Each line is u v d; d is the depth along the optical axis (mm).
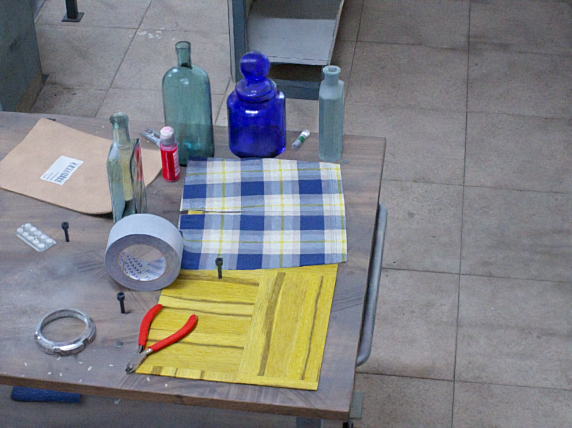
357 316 1865
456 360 2965
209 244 2001
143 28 4306
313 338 1824
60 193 2122
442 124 3785
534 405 2838
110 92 3971
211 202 2096
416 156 3651
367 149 2218
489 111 3840
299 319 1858
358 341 1824
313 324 1848
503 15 4340
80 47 4211
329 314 1866
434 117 3817
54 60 4145
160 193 2124
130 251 1999
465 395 2870
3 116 2331
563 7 4386
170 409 2457
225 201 2098
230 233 2023
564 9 4374
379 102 3892
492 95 3915
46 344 1809
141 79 4031
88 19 4371
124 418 2439
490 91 3934
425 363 2959
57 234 2038
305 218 2051
